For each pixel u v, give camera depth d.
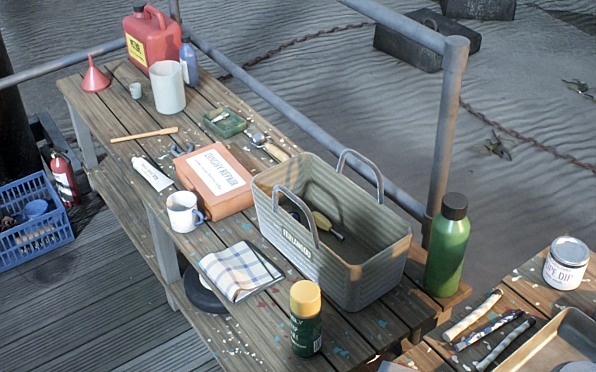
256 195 1.556
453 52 1.304
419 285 1.509
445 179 1.524
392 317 1.434
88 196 2.604
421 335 1.648
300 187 1.696
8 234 2.204
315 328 1.289
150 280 2.233
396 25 1.427
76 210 2.535
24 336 2.042
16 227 2.211
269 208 1.527
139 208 2.328
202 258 1.593
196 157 1.813
